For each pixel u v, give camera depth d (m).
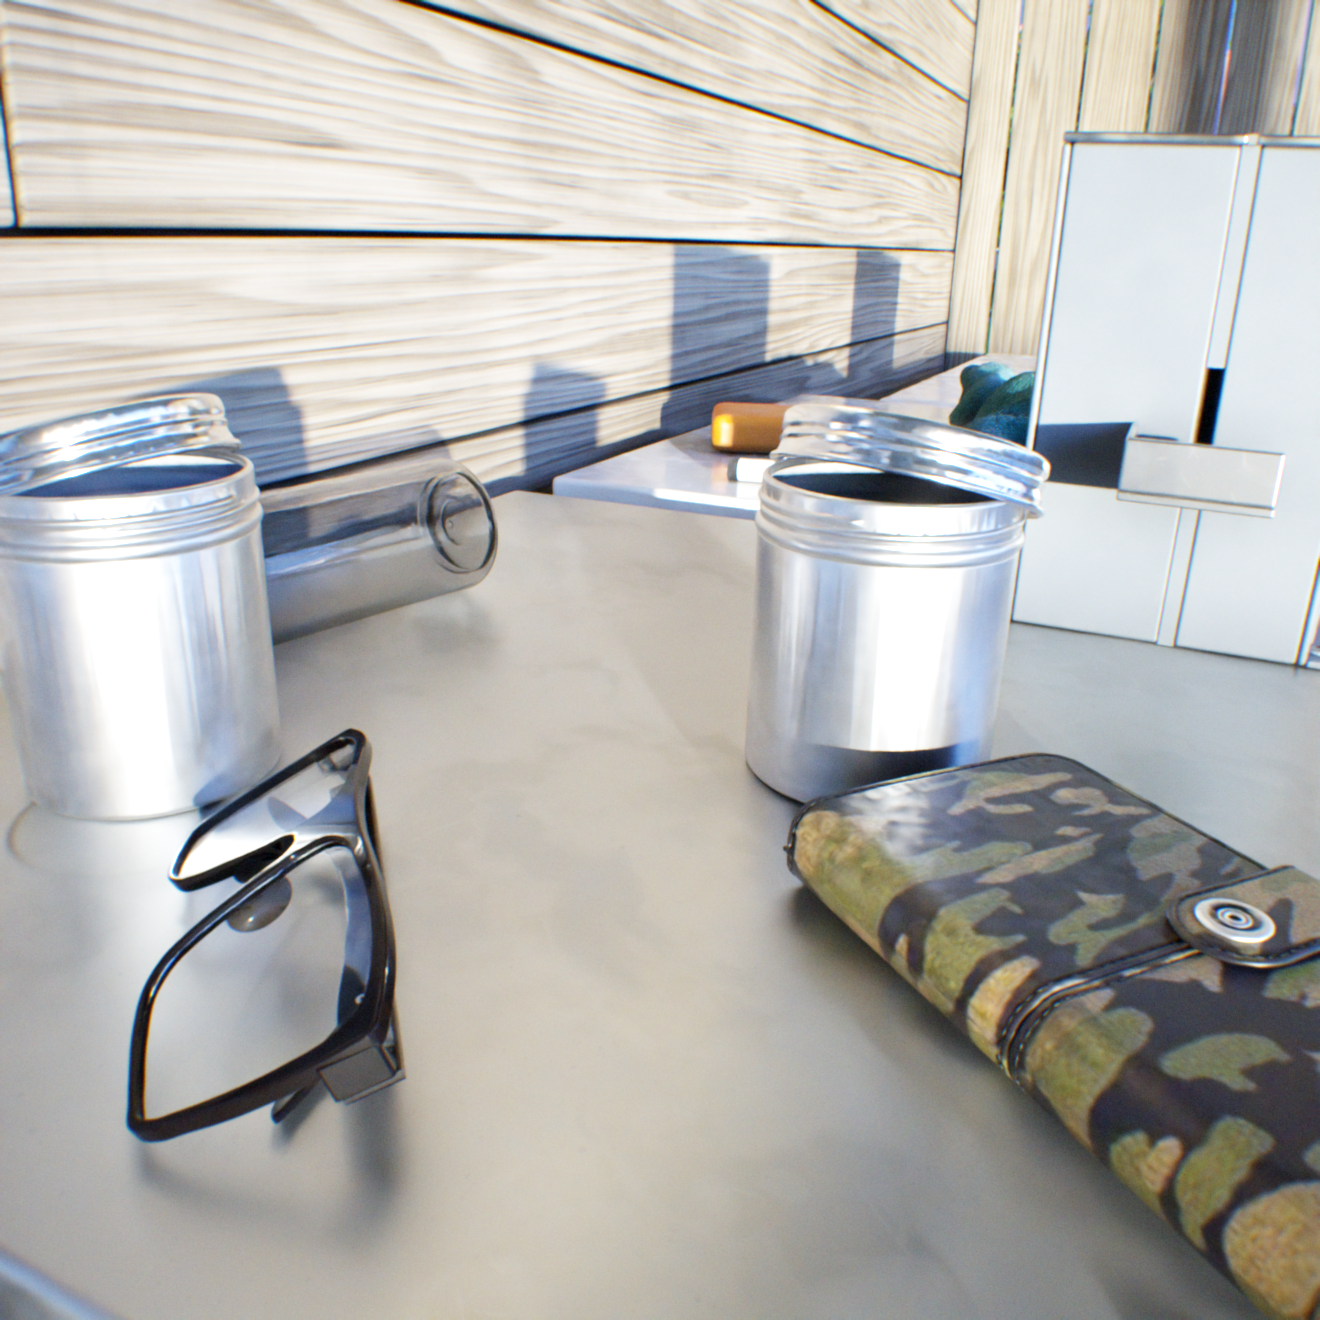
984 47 2.107
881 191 1.697
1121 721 0.431
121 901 0.298
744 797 0.365
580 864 0.323
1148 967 0.238
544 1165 0.217
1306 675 0.483
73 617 0.313
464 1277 0.192
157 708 0.329
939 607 0.328
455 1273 0.192
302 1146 0.219
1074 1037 0.220
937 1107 0.234
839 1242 0.201
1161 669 0.486
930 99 1.881
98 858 0.318
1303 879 0.267
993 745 0.407
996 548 0.329
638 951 0.284
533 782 0.371
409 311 0.730
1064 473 0.511
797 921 0.298
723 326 1.217
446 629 0.512
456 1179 0.212
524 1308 0.186
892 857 0.280
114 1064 0.238
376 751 0.390
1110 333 0.484
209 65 0.552
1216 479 0.437
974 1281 0.193
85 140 0.498
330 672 0.459
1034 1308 0.188
